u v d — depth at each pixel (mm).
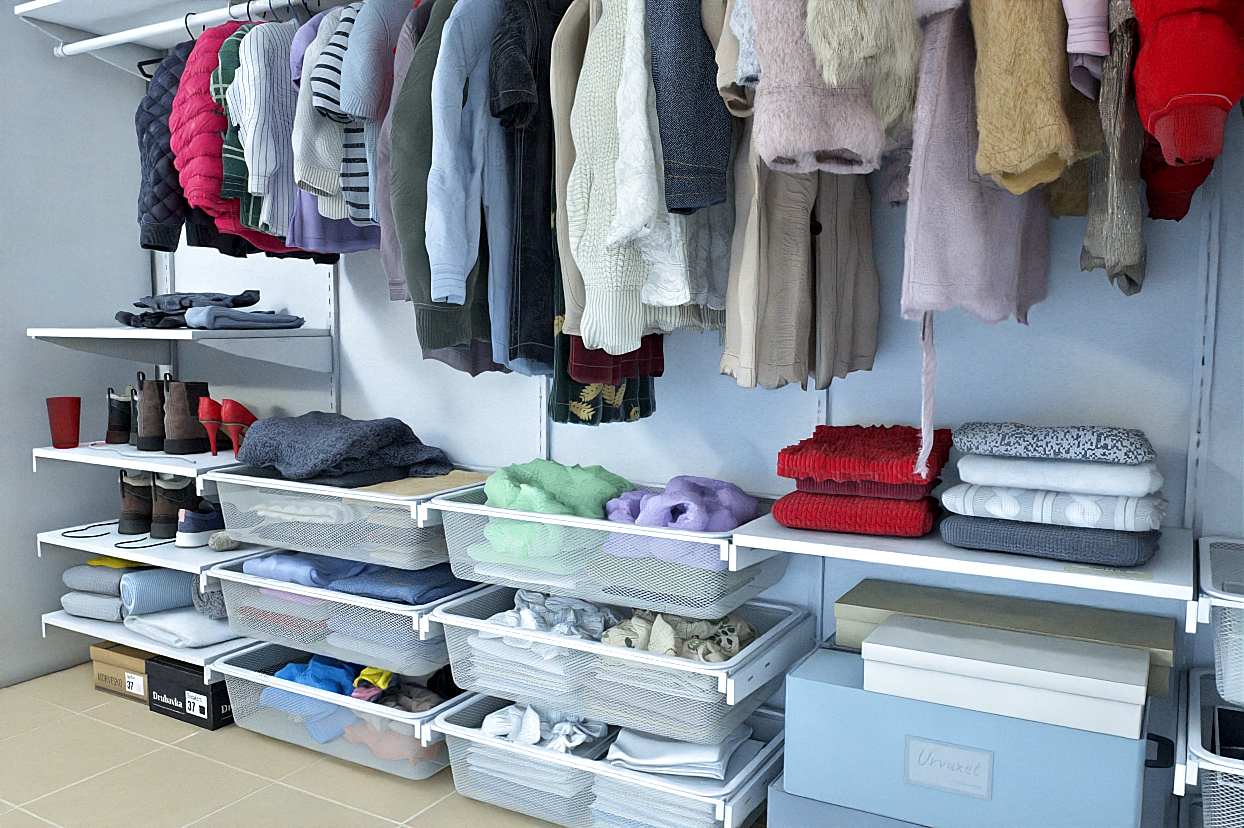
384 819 1859
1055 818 1369
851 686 1507
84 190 2607
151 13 2366
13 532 2490
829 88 1196
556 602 1949
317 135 1803
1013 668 1377
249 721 2240
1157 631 1526
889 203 1691
